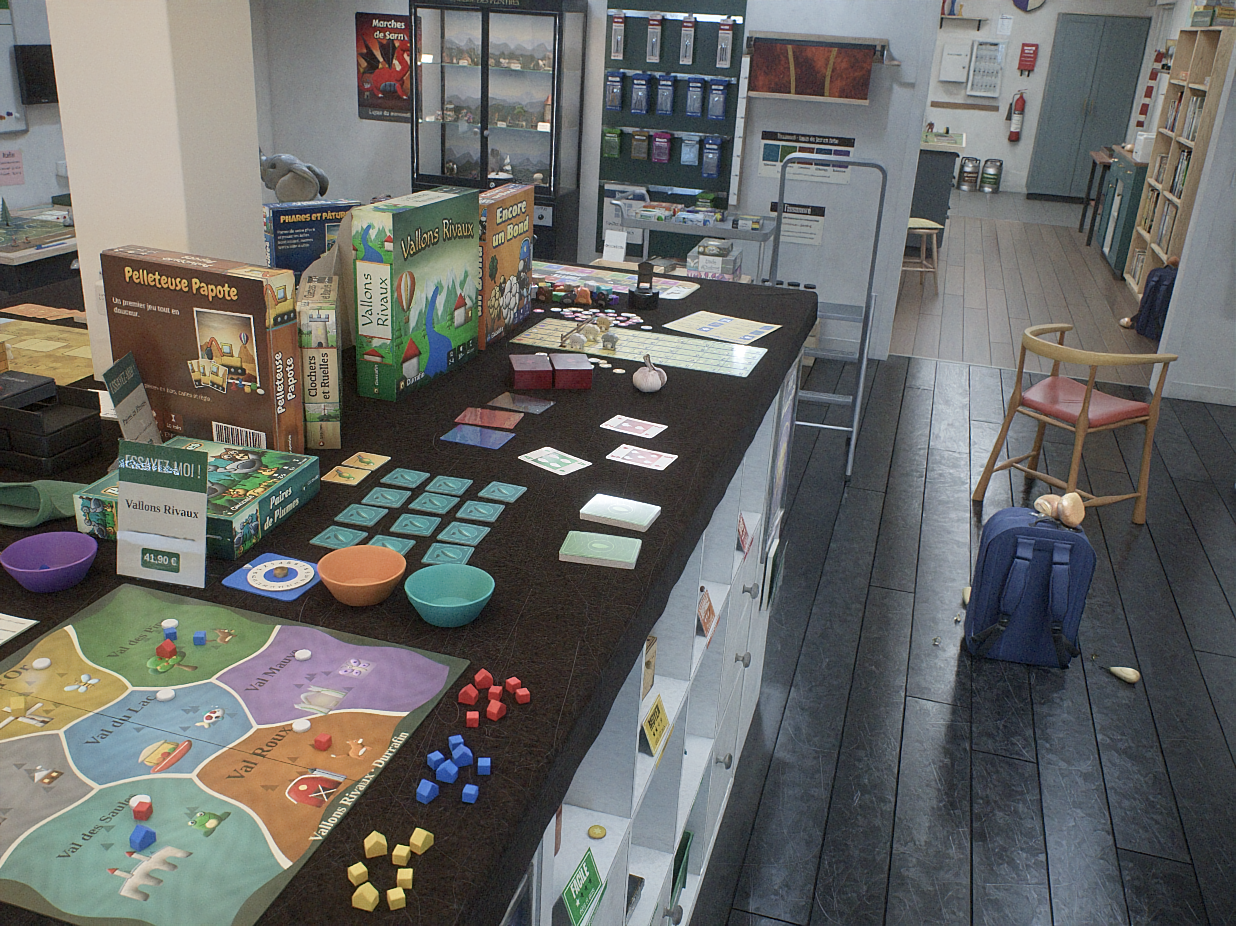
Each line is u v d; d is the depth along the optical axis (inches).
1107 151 396.24
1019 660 130.92
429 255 70.09
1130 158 340.32
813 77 226.00
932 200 352.50
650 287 95.84
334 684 40.46
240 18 66.05
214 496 50.15
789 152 237.10
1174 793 109.87
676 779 73.55
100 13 61.06
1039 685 126.77
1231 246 219.99
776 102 234.45
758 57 227.60
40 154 201.58
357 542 51.15
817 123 233.63
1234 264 220.96
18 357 73.03
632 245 253.48
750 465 94.01
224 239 67.92
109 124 63.35
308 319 58.57
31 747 36.19
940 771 111.00
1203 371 229.53
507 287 83.44
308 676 40.84
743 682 101.82
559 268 107.19
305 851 32.51
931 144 344.96
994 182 513.51
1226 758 115.80
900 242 237.12
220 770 35.66
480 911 32.27
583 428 66.86
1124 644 136.51
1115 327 287.54
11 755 35.77
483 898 32.34
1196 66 289.69
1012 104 509.05
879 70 226.67
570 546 51.35
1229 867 100.38
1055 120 488.04
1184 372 230.62
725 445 65.61
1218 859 101.29
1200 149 270.82
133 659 41.22
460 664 42.15
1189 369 230.15
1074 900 95.43
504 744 37.87
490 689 40.17
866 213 237.25
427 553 50.43
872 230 238.13
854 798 106.37
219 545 48.68
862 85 223.94
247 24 66.78
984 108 515.12
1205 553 162.50
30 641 42.09
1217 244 220.56
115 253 56.82
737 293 101.97
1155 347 270.95
